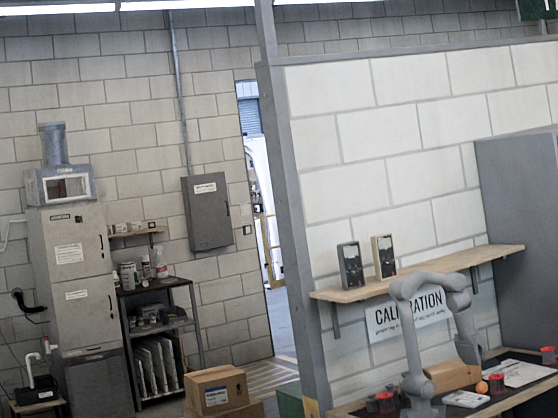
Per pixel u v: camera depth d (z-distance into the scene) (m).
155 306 6.146
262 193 10.651
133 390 5.768
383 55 3.226
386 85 3.209
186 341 6.382
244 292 6.752
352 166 3.045
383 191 3.093
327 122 3.030
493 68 3.537
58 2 5.227
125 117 6.566
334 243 2.931
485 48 3.539
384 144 3.142
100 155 6.383
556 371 2.733
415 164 3.201
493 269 3.280
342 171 3.017
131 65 6.693
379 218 3.056
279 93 2.943
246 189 6.987
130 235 6.358
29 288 5.838
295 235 2.847
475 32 8.806
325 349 2.811
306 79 3.024
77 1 5.297
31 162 6.078
